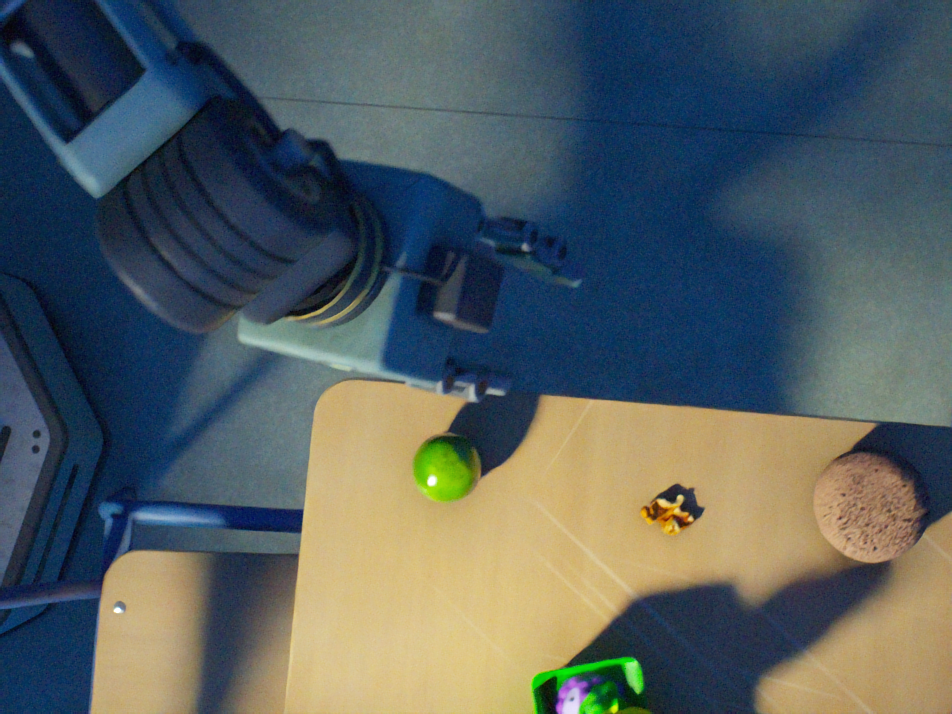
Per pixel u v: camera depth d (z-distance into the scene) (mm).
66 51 617
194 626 1429
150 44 603
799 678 1128
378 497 1145
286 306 660
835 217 1937
